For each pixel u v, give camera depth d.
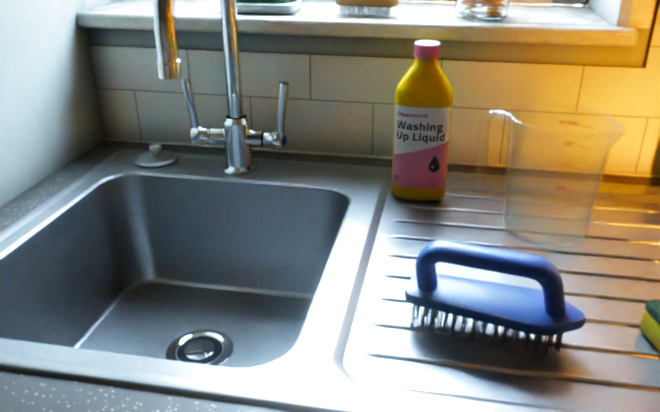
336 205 0.875
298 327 0.877
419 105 0.780
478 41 0.863
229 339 0.850
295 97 0.965
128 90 1.013
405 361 0.544
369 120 0.959
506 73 0.891
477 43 0.888
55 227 0.794
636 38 0.820
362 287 0.651
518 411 0.481
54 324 0.796
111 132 1.053
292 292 0.949
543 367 0.537
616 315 0.607
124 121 1.040
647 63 0.850
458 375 0.528
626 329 0.587
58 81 0.922
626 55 0.858
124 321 0.890
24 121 0.855
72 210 0.829
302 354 0.543
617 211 0.818
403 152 0.813
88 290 0.869
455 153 0.956
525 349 0.555
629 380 0.523
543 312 0.547
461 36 0.859
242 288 0.963
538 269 0.529
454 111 0.928
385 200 0.848
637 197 0.848
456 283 0.589
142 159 0.950
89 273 0.870
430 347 0.562
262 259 0.938
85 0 0.972
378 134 0.966
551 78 0.882
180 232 0.948
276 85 0.963
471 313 0.552
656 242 0.738
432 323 0.575
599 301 0.629
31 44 0.856
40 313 0.769
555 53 0.874
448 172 0.919
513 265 0.536
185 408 0.487
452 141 0.949
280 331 0.869
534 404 0.497
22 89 0.845
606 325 0.592
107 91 1.021
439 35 0.864
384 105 0.944
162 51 0.656
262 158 0.981
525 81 0.890
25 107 0.854
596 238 0.749
